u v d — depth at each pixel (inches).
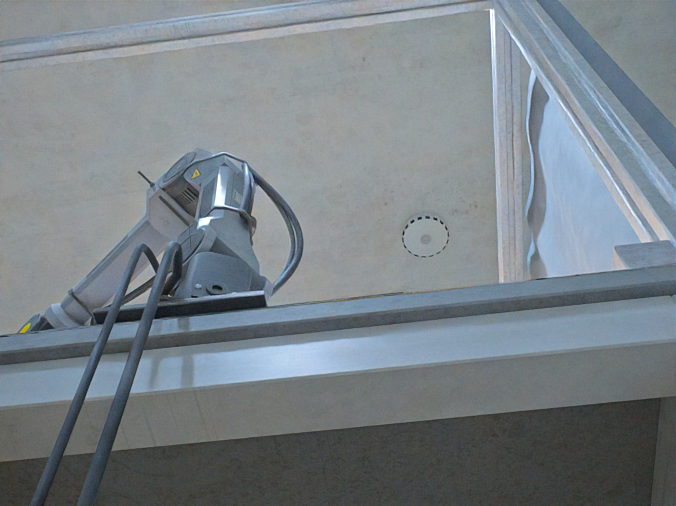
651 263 22.33
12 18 78.67
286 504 25.65
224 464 24.74
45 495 14.88
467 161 86.73
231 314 22.65
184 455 24.54
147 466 24.77
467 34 79.70
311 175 87.48
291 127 84.63
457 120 84.32
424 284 94.79
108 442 15.89
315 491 25.36
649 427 24.05
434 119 84.25
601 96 32.38
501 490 25.38
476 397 20.94
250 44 80.10
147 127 84.55
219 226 30.45
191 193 38.28
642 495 25.52
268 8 50.76
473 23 79.15
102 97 82.84
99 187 88.10
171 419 21.28
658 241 23.21
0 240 91.45
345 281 94.52
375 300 22.35
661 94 82.98
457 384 20.71
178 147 85.73
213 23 50.23
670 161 28.73
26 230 90.81
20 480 25.05
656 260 22.42
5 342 22.87
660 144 29.74
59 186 88.01
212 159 36.98
